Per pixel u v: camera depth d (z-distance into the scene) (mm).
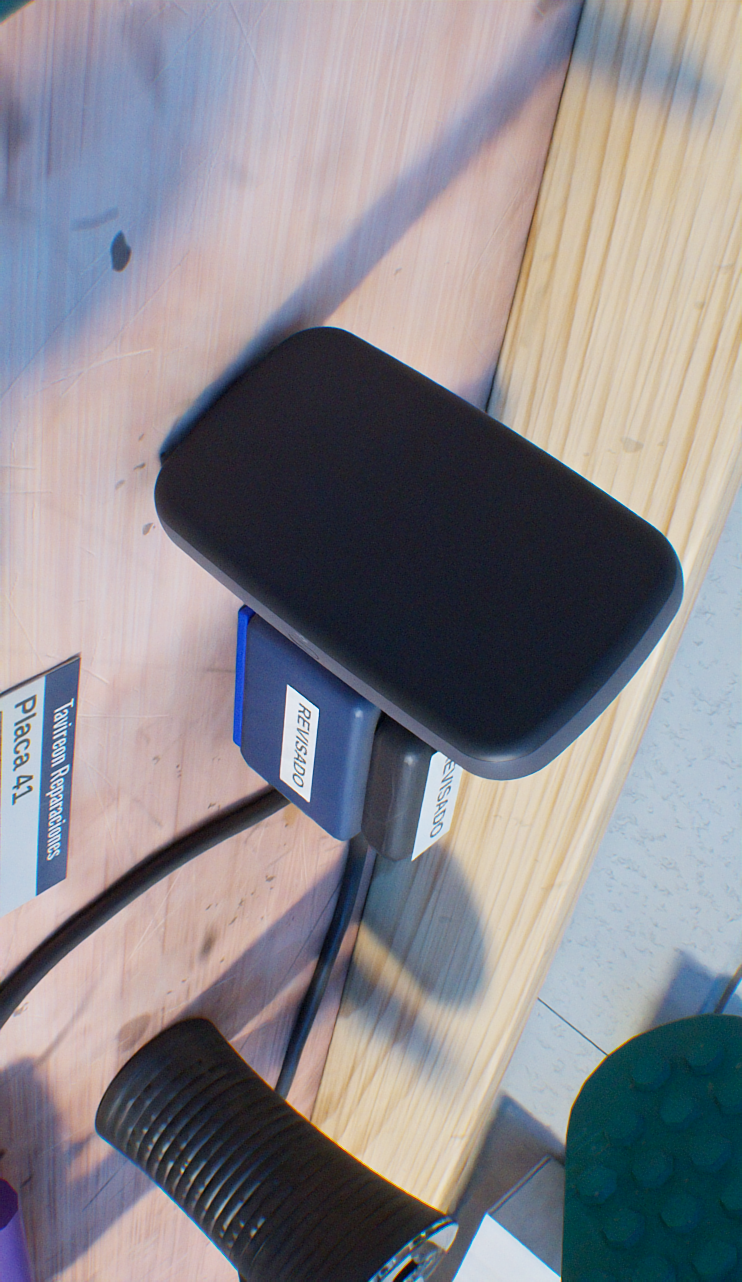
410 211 373
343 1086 696
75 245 295
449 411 339
